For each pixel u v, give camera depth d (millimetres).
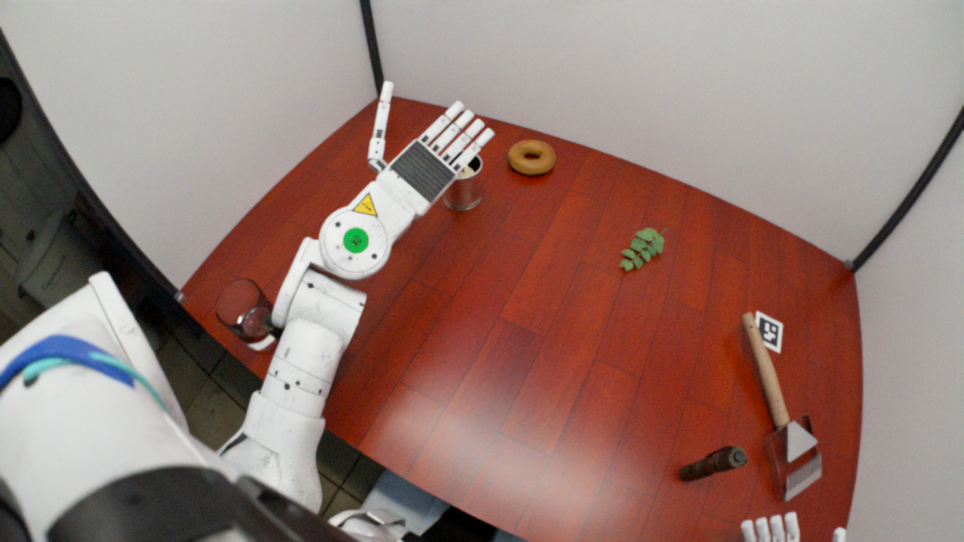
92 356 88
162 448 83
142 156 462
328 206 757
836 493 394
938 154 331
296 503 117
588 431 506
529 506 450
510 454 491
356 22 790
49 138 260
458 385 548
